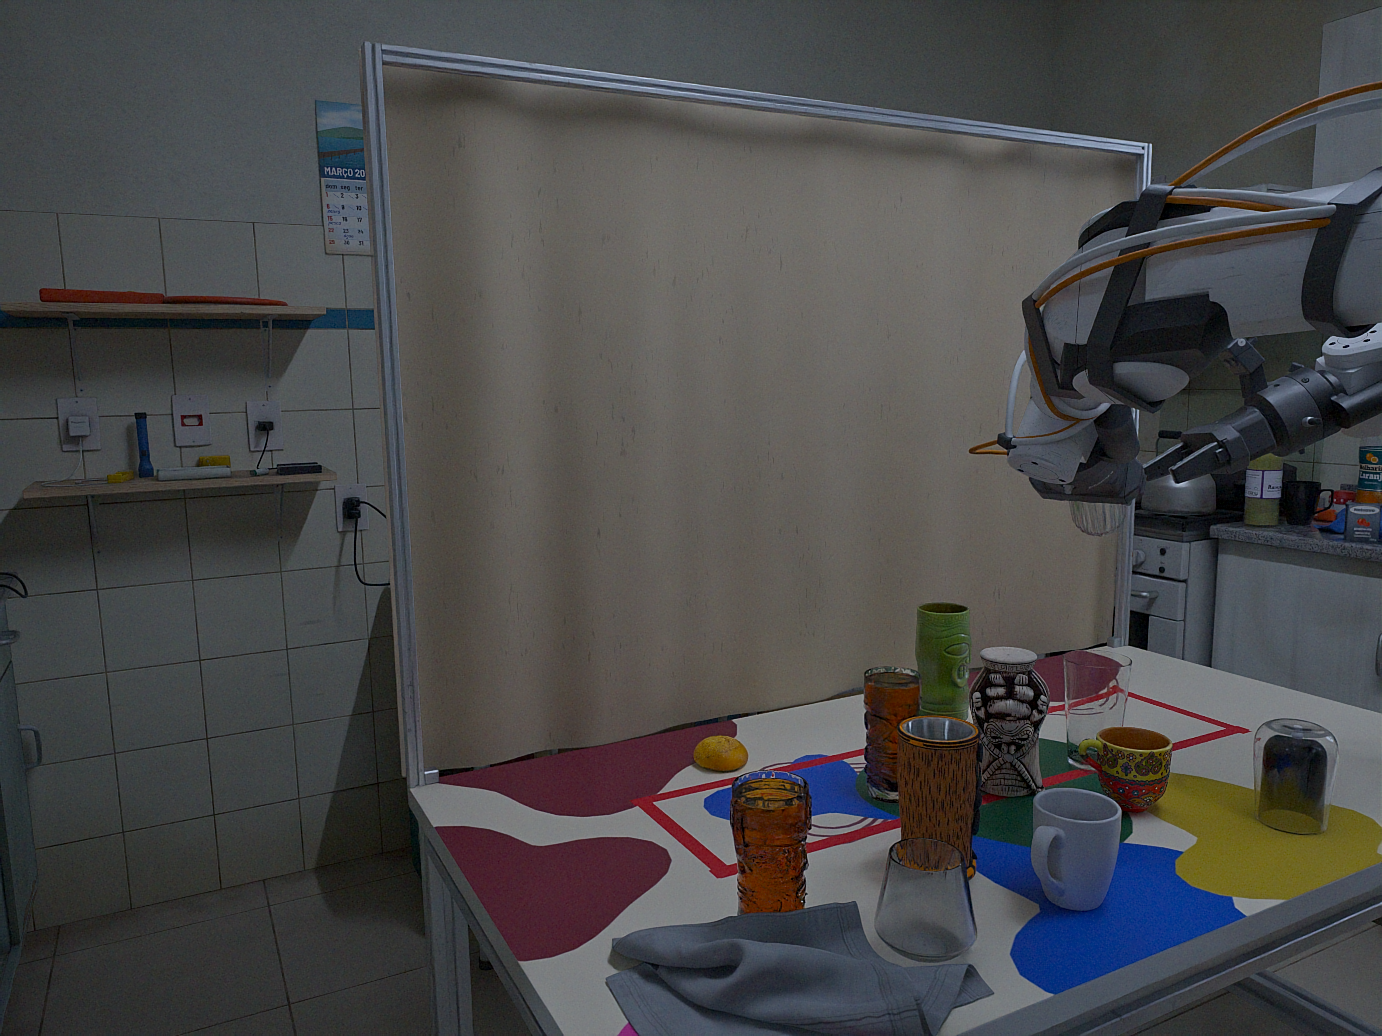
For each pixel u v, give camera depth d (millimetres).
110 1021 2049
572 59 2728
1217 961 1009
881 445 1705
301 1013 2064
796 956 872
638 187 1435
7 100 2175
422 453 1355
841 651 1721
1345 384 1188
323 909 2469
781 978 865
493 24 2622
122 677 2411
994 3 3355
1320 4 2702
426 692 1401
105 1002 2112
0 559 2269
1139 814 1240
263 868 2615
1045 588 1930
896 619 1757
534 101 1362
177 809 2503
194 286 2379
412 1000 2101
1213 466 1186
